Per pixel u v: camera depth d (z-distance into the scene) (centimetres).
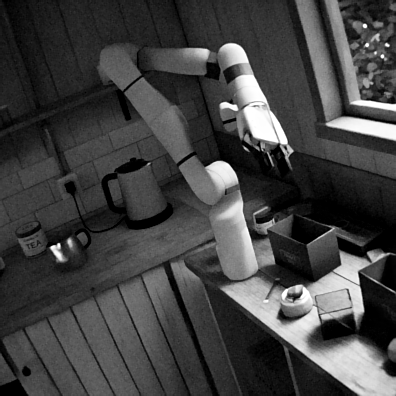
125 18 213.5
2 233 211.0
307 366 137.7
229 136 228.0
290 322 128.3
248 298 143.4
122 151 225.1
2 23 193.3
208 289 178.7
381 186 149.3
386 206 152.0
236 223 147.2
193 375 195.4
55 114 191.4
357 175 157.9
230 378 203.2
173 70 139.6
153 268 178.5
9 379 165.3
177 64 137.3
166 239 184.7
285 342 123.5
